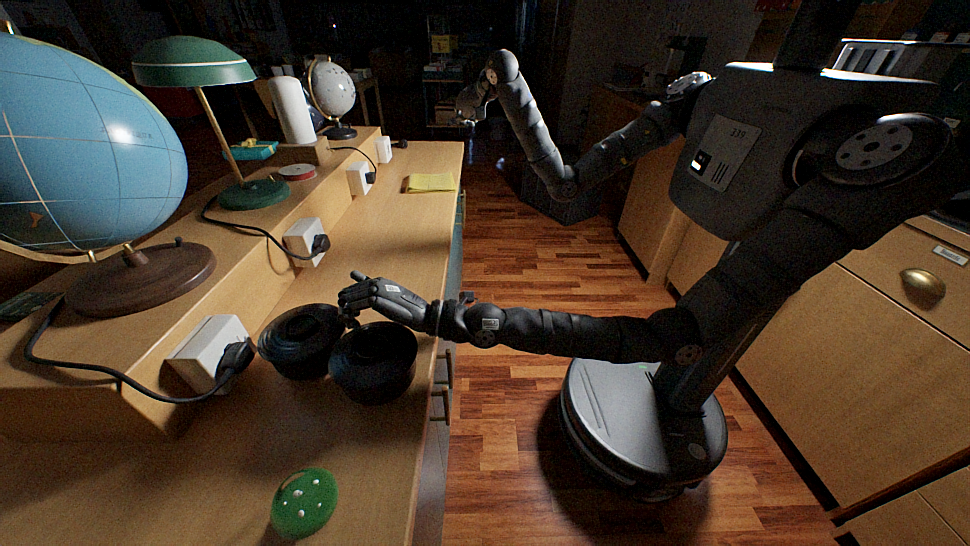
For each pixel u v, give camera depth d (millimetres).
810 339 1091
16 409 381
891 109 430
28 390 358
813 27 471
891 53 486
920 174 344
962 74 1082
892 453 869
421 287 713
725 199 583
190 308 463
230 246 594
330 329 503
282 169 863
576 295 1923
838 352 1005
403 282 726
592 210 2700
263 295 617
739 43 2052
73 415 392
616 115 2590
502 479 1123
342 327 513
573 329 482
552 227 2587
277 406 482
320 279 728
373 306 444
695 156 656
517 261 2193
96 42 7688
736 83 573
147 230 439
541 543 983
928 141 341
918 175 345
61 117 324
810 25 472
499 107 6630
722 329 458
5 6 5646
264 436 447
